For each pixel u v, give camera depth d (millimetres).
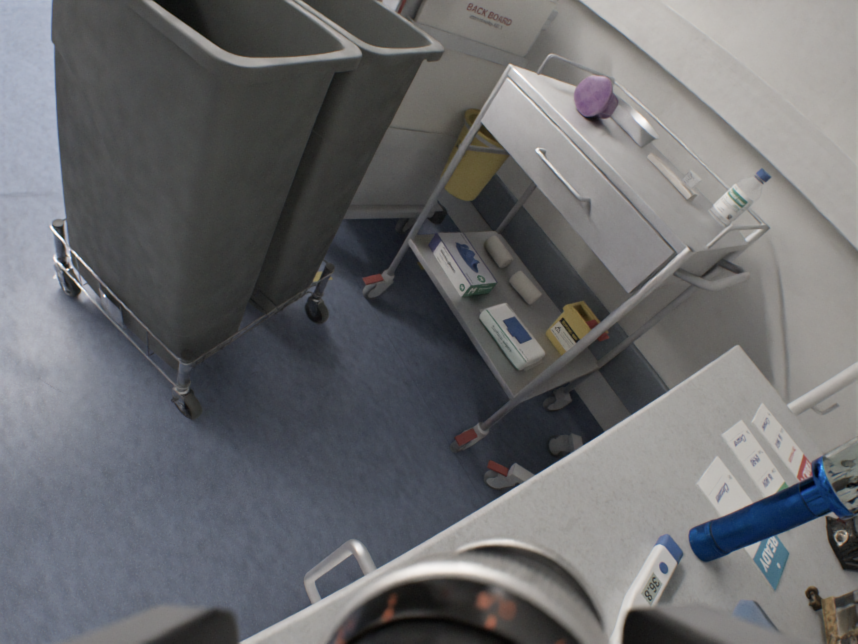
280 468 1143
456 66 1290
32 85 1524
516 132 1090
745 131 1099
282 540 1042
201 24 809
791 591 358
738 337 1249
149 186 720
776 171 1110
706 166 1161
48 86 1559
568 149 997
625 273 946
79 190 866
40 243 1193
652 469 372
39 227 1219
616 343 1514
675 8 1214
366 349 1498
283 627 195
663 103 1297
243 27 772
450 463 1378
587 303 1572
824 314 1078
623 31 1284
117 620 803
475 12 1167
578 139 981
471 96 1416
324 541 1083
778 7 1019
